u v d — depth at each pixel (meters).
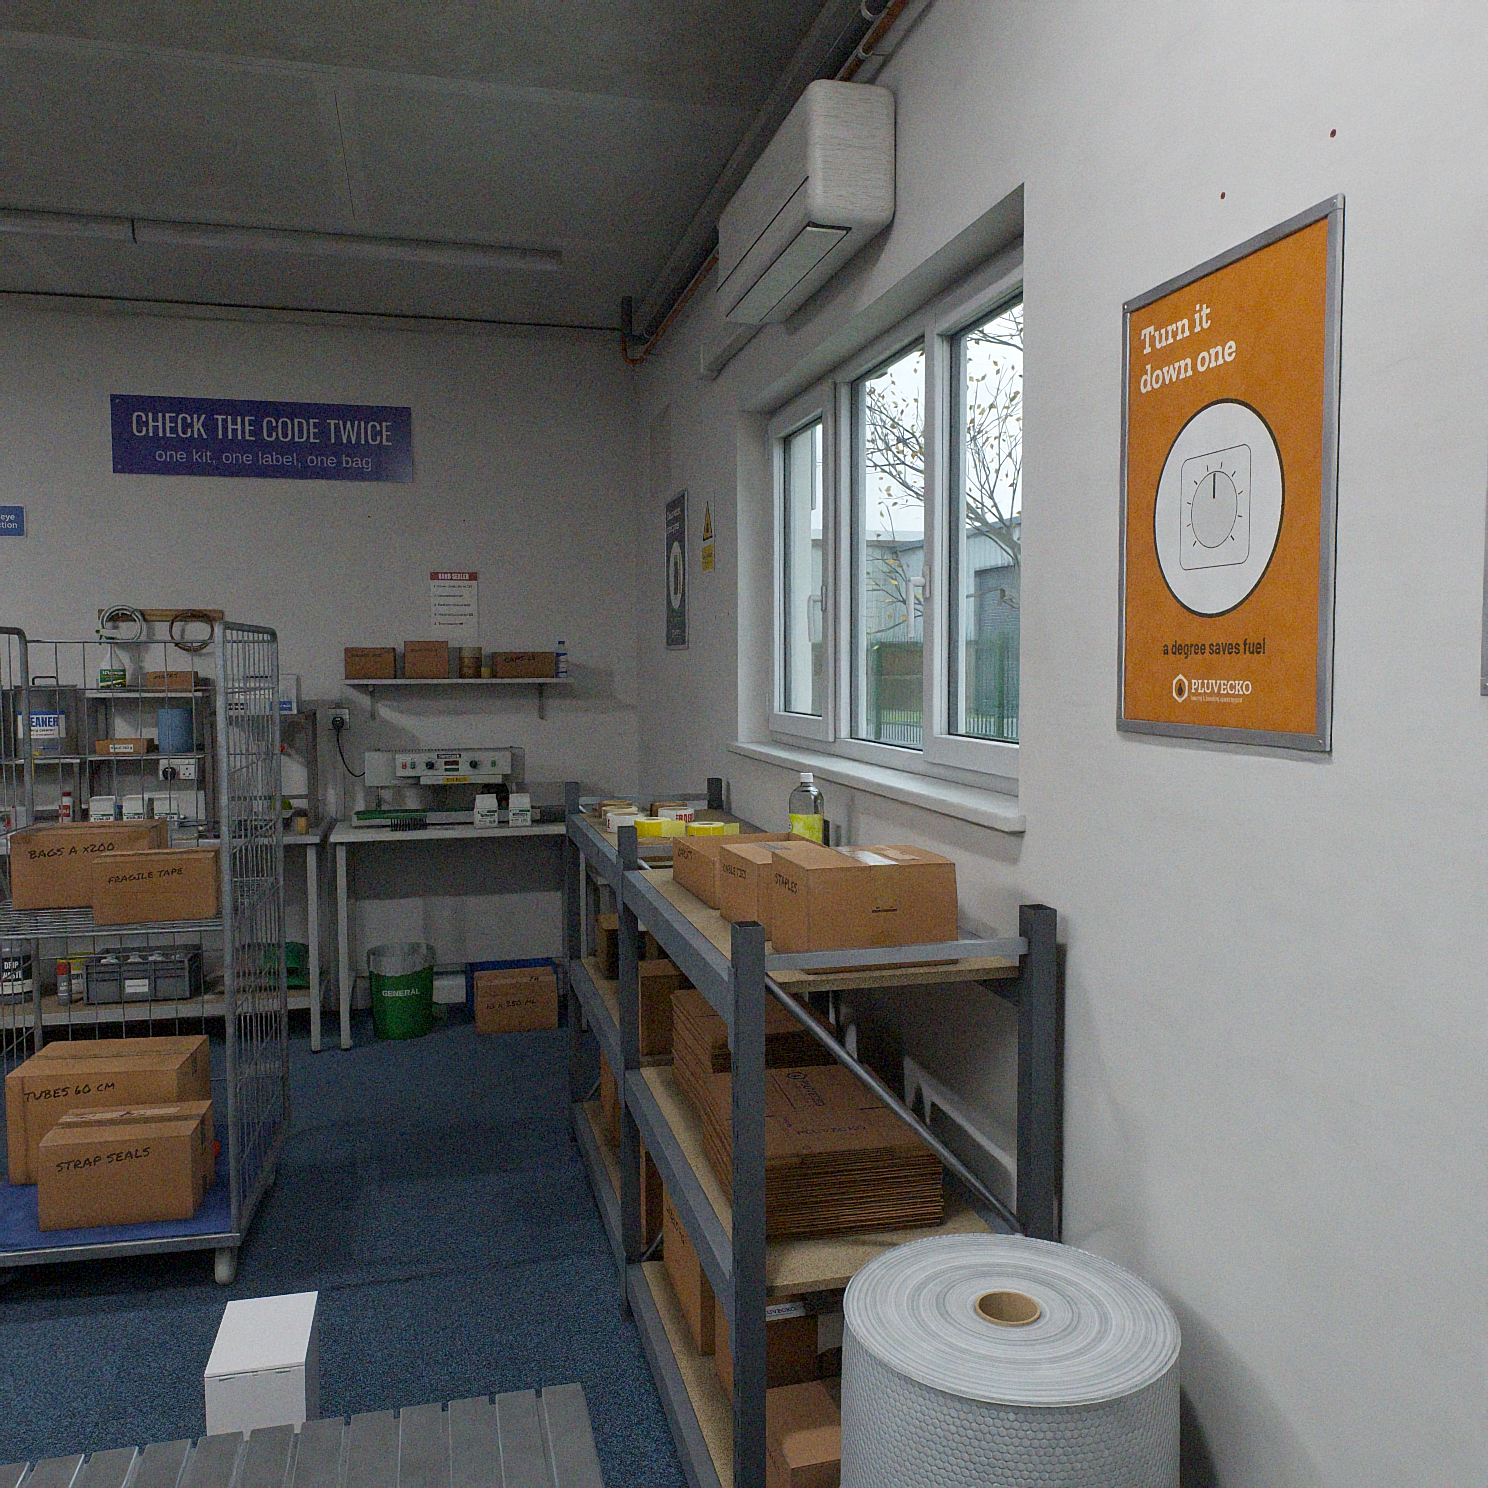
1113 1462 1.450
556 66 3.288
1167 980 1.750
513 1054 5.111
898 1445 1.507
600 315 5.658
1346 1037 1.410
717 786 4.213
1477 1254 1.239
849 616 3.449
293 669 5.648
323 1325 3.029
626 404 5.949
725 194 4.028
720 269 3.382
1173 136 1.698
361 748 5.740
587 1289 3.197
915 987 2.656
